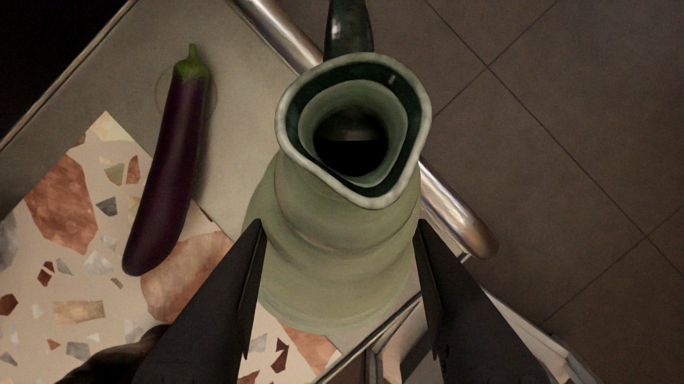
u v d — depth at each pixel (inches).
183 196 18.17
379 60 4.59
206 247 19.70
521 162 51.07
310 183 4.98
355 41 5.15
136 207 19.74
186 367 4.97
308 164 4.23
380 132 5.21
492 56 50.12
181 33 18.89
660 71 49.06
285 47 14.56
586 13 48.99
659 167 50.08
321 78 4.60
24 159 19.94
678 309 51.52
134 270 18.39
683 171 49.95
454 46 50.29
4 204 20.23
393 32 50.60
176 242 18.82
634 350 52.35
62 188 19.89
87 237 20.04
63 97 19.53
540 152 50.82
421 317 47.66
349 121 5.15
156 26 18.94
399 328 47.95
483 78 50.43
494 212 51.85
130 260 18.20
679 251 50.86
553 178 51.01
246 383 20.22
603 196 50.82
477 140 51.16
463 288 6.15
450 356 5.50
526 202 51.49
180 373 4.91
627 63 49.21
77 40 25.73
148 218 17.76
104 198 19.80
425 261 6.85
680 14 48.34
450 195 14.73
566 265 51.90
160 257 18.36
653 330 51.96
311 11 50.99
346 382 55.21
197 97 17.99
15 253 20.36
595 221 51.16
